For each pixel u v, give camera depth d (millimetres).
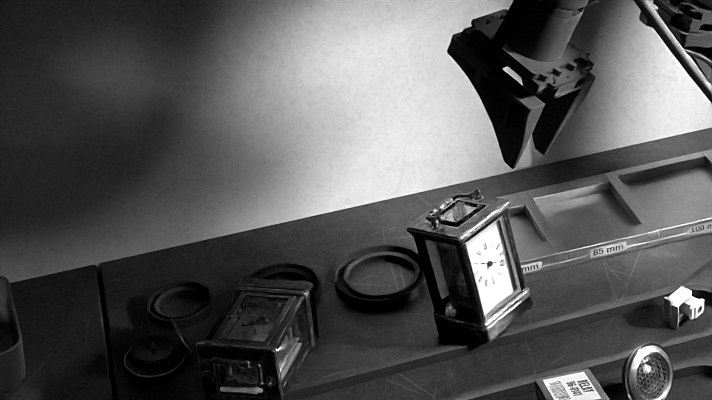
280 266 1486
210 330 1298
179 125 1483
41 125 1447
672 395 1262
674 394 1263
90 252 1541
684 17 1174
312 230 1550
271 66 1471
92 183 1496
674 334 1333
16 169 1467
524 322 1373
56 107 1440
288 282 1356
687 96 1615
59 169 1478
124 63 1431
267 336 1279
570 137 1608
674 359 1303
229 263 1515
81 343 1425
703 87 1054
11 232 1505
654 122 1624
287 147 1528
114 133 1471
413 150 1567
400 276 1460
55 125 1450
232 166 1525
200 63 1451
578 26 1532
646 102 1606
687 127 1638
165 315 1436
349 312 1418
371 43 1484
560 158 1620
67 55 1412
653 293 1374
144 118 1469
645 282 1405
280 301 1347
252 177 1538
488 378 1309
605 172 1582
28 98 1428
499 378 1308
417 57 1506
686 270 1414
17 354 1350
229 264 1513
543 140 1261
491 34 1198
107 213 1520
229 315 1316
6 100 1423
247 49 1455
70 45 1408
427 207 1563
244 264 1510
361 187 1578
